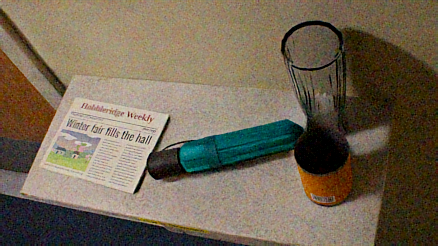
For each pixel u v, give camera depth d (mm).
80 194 894
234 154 808
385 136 809
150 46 891
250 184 825
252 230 785
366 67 787
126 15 832
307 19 731
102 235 1853
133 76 993
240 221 797
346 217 759
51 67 1046
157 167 832
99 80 1019
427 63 740
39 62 1032
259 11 743
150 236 1806
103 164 904
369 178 780
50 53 998
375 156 796
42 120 1552
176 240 1775
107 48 931
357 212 758
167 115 923
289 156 833
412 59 742
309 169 803
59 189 910
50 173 933
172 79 966
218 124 897
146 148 898
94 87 1012
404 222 1258
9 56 1022
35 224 1947
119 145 916
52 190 913
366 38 731
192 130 904
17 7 889
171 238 1783
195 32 825
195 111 923
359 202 765
